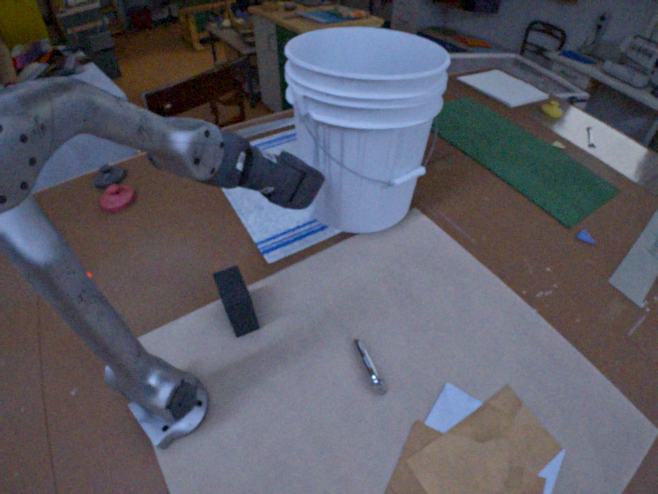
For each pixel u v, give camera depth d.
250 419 0.504
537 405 0.515
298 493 0.436
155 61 4.209
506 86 1.402
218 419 0.502
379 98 0.522
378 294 0.666
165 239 0.758
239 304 0.536
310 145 0.651
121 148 1.919
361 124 0.564
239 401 0.522
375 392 0.527
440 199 0.867
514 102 1.286
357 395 0.533
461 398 0.526
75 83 0.224
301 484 0.444
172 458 0.458
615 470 0.433
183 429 0.475
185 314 0.628
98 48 3.479
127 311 0.628
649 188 0.947
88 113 0.237
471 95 1.330
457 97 1.308
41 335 0.581
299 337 0.602
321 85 0.539
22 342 0.568
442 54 0.609
